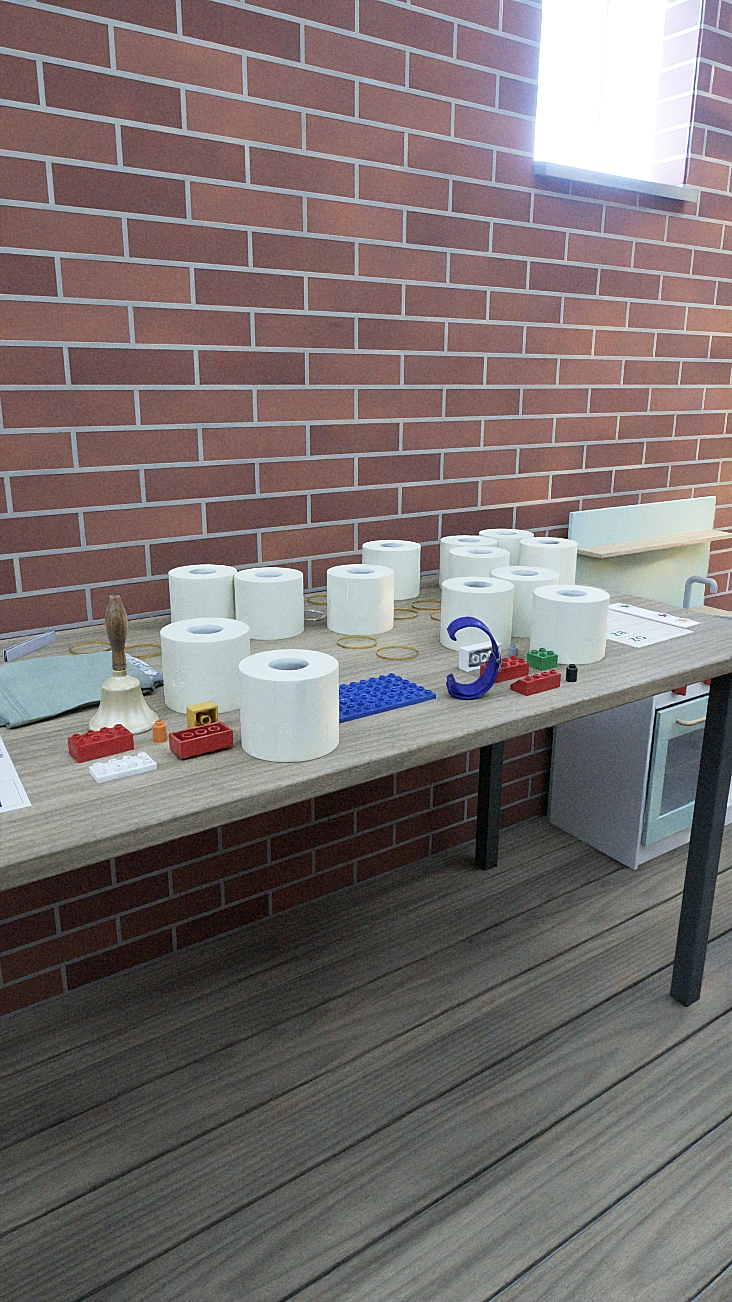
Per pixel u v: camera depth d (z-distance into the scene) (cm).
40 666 117.6
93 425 141.2
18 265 129.3
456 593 131.0
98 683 112.4
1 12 120.4
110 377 140.8
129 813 83.3
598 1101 140.4
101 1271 113.3
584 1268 114.0
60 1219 120.3
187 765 93.6
